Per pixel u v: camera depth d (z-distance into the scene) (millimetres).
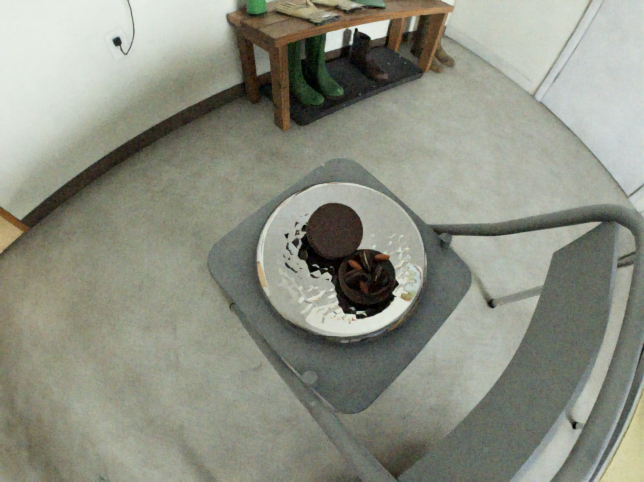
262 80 1307
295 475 688
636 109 824
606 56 827
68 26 570
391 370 408
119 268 953
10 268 942
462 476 154
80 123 881
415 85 1391
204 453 710
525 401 178
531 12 1072
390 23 1413
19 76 567
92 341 838
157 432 728
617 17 609
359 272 419
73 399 746
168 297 912
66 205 1074
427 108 1307
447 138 1219
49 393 743
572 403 131
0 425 649
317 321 414
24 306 874
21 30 461
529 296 682
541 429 133
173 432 732
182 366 821
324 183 510
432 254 487
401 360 414
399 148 1180
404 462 695
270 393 794
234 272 474
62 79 698
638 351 98
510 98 1421
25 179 852
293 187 543
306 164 1135
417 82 1406
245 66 1109
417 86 1388
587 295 193
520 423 159
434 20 1149
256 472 690
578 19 837
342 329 407
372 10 906
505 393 214
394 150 1174
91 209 1061
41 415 702
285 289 437
